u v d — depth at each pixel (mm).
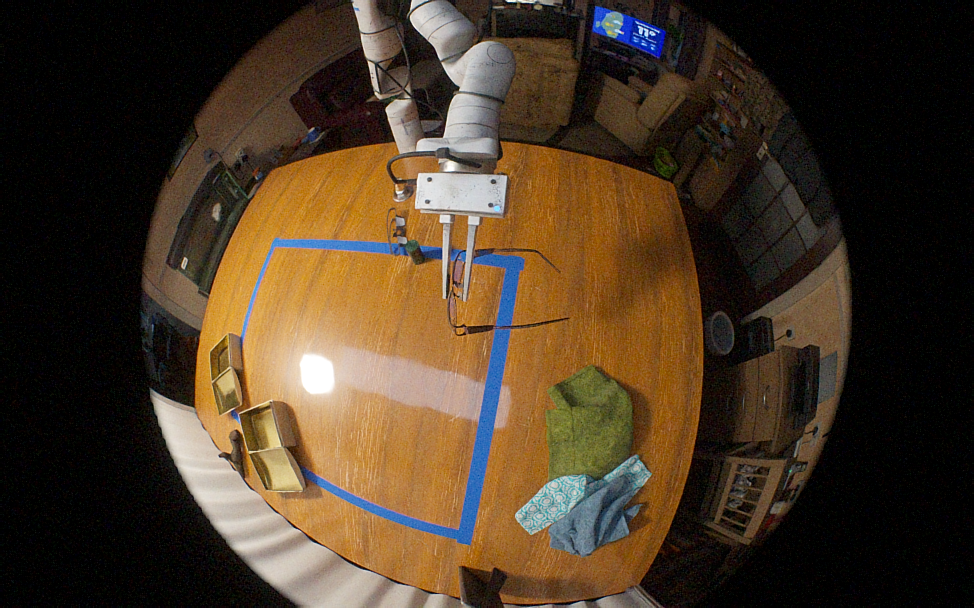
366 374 507
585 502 378
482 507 414
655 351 512
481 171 287
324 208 674
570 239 605
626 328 531
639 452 439
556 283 568
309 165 780
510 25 2044
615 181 679
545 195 653
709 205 1617
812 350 401
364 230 631
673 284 565
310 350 524
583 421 428
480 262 587
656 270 578
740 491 495
